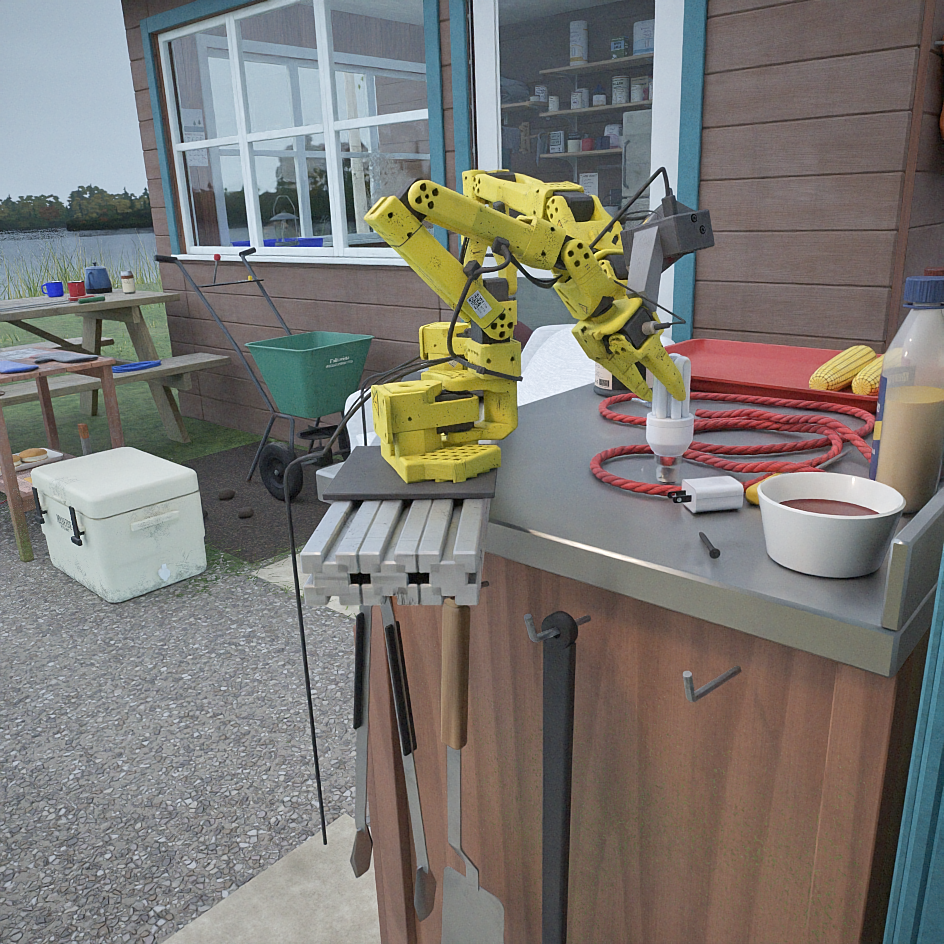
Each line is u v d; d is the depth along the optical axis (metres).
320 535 0.590
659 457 0.776
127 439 4.550
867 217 2.273
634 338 0.709
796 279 2.441
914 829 0.455
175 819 1.677
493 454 0.697
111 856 1.586
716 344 1.410
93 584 2.668
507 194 0.876
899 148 2.181
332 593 0.569
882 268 2.281
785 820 0.627
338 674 2.179
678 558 0.629
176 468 2.758
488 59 2.958
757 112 2.394
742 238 2.515
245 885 1.506
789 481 0.648
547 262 0.674
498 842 0.869
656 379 0.762
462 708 0.746
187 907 1.463
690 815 0.689
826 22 2.218
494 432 0.716
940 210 2.527
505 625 0.778
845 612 0.539
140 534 2.615
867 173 2.251
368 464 0.728
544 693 0.678
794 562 0.594
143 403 5.408
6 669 2.262
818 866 0.604
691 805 0.686
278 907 1.456
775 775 0.623
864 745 0.557
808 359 1.307
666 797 0.702
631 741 0.712
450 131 3.144
